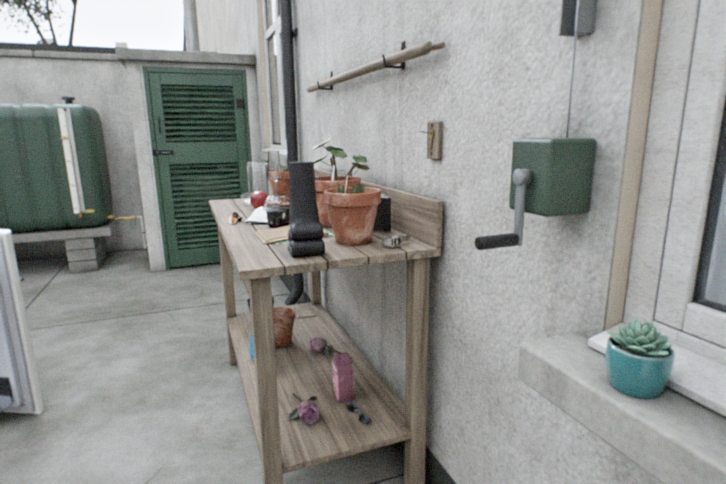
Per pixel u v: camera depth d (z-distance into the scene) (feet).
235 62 12.425
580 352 2.511
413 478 4.690
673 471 1.820
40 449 5.658
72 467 5.344
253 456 5.490
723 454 1.713
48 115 11.909
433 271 4.367
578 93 2.595
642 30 2.240
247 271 3.501
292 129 8.596
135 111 11.969
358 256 3.850
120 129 14.606
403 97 4.610
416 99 4.363
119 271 13.031
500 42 3.171
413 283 4.207
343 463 5.356
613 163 2.426
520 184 2.545
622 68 2.325
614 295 2.567
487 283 3.575
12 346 6.056
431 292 4.444
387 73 4.906
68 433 5.956
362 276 6.238
